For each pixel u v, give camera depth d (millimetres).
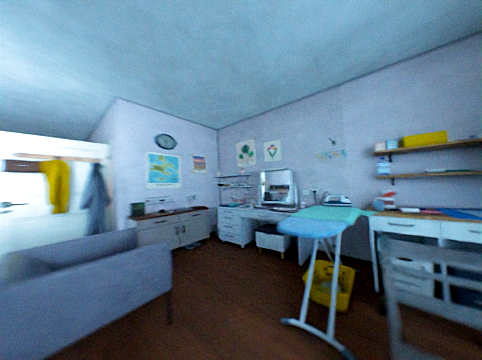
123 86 1795
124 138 2024
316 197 2044
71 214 1851
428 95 1441
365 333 936
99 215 1896
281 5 1032
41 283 653
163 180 2359
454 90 1348
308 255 1911
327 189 1963
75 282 723
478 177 1269
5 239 1524
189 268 1748
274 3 1019
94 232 1870
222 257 1991
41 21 1082
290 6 1039
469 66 1300
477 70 1276
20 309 607
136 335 971
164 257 1037
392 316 661
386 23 1172
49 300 662
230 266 1763
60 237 1774
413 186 1497
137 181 2099
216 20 1112
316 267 1495
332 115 1934
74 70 1532
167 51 1352
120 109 2015
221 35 1224
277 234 1896
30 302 626
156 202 2228
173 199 2455
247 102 2229
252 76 1698
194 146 2823
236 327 1003
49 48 1288
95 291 769
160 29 1163
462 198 1318
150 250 977
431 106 1429
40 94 1893
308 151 2112
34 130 2994
